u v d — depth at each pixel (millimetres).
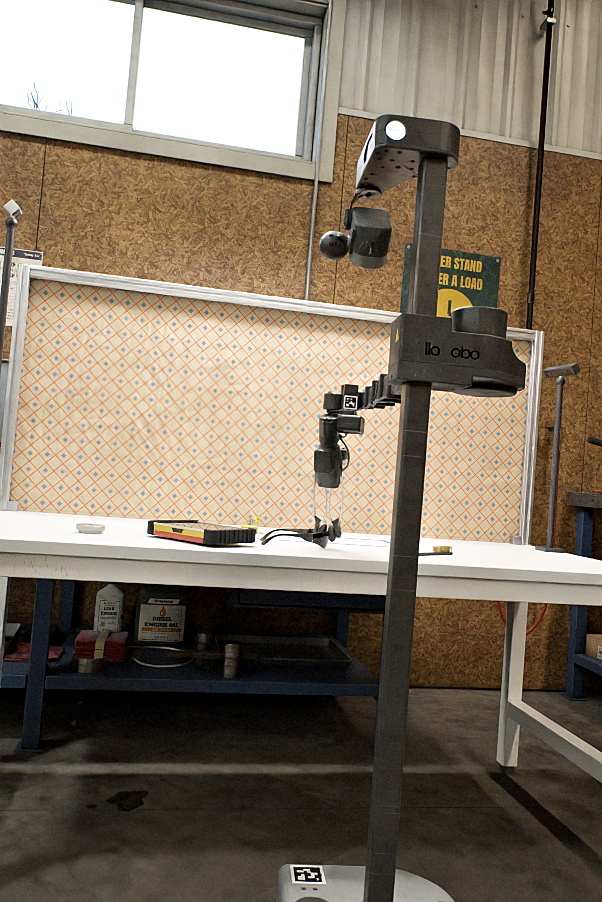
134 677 2218
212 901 1472
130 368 2128
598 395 3332
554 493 2149
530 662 3235
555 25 3352
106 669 2279
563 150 3326
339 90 3123
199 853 1651
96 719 2451
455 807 1996
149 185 2970
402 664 1049
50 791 1896
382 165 1120
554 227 3312
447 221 3213
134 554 1424
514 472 2362
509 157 3278
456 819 1924
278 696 2863
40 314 2081
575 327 3319
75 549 1402
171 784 1996
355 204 3135
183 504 2148
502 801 2059
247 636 2773
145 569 1437
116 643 2370
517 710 2215
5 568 1385
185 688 2236
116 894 1469
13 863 1550
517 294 3268
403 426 1065
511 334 2340
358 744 2416
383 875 1036
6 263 1714
